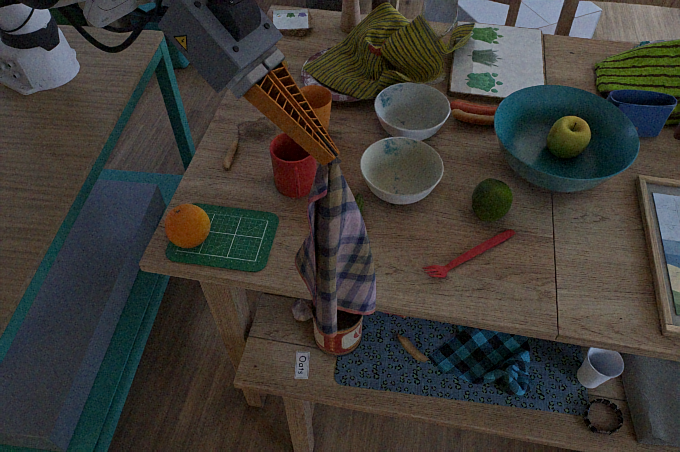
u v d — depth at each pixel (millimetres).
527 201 1054
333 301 672
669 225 1005
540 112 1138
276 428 1539
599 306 912
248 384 1146
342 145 1150
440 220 1026
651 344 869
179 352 1681
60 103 1319
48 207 1117
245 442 1515
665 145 1148
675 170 1104
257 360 1179
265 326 1229
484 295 926
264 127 1185
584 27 2037
